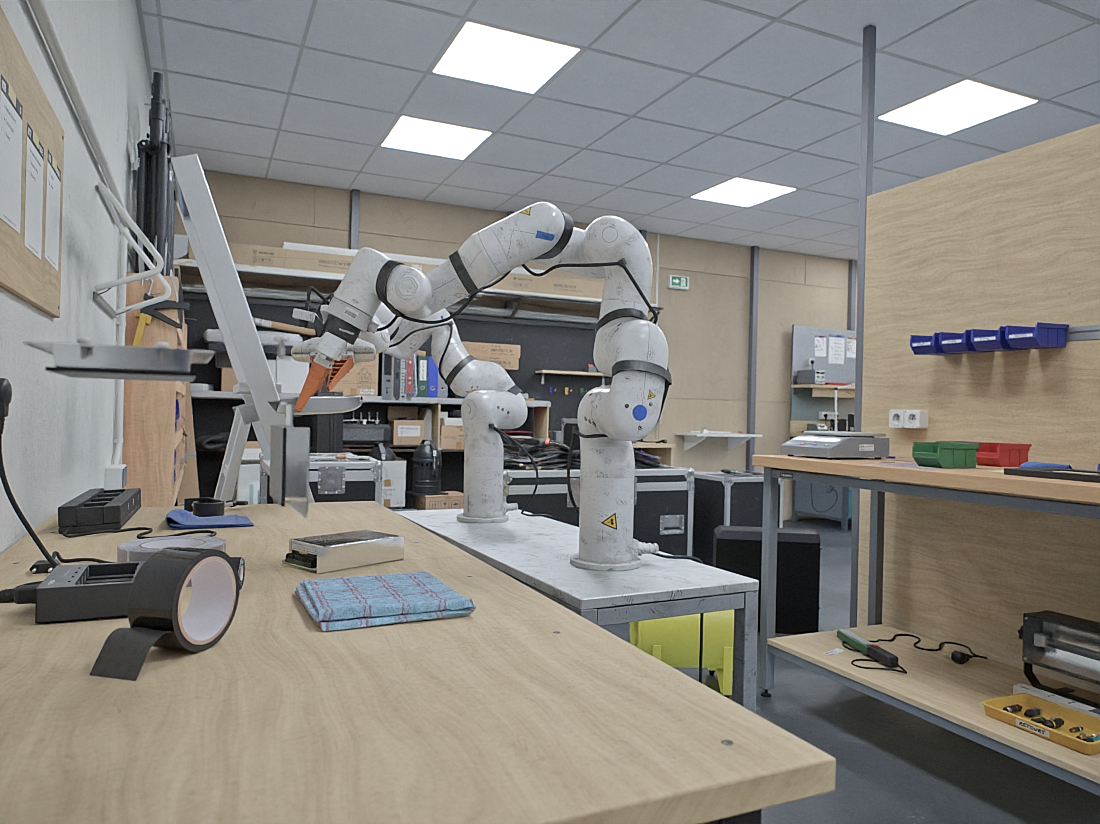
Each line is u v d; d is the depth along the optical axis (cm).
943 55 353.7
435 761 52.4
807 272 788.3
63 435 178.1
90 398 219.6
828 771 54.0
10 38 117.7
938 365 292.8
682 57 362.0
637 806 47.5
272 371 540.1
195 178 183.3
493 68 378.1
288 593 98.6
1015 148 471.4
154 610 70.7
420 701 63.1
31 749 52.8
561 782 49.8
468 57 366.9
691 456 730.2
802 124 440.9
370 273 128.4
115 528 141.8
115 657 67.8
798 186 558.7
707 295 736.4
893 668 252.9
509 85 397.3
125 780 48.7
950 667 255.2
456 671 70.6
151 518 160.2
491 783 49.5
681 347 724.4
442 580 108.2
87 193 205.2
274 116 447.3
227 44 359.5
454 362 188.1
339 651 75.6
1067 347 249.2
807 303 788.7
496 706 62.4
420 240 618.4
